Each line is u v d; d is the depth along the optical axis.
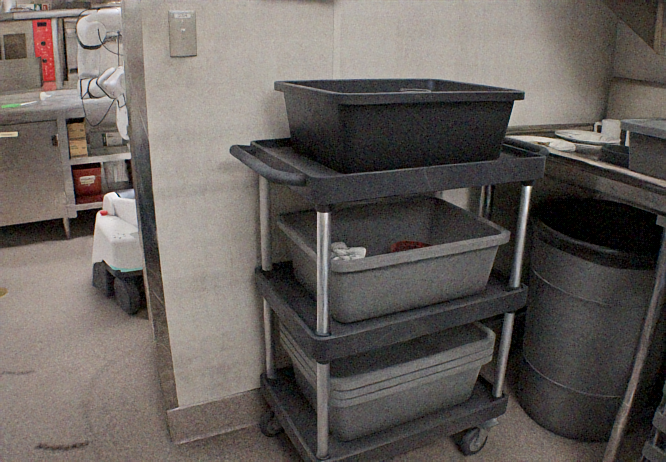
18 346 2.143
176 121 1.372
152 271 1.466
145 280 1.525
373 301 1.294
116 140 3.521
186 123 1.385
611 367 1.555
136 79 1.289
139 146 1.345
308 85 1.398
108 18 2.075
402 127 1.165
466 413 1.503
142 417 1.776
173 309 1.533
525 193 1.359
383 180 1.122
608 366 1.556
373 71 1.577
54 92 3.406
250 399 1.742
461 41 1.678
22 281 2.743
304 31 1.446
